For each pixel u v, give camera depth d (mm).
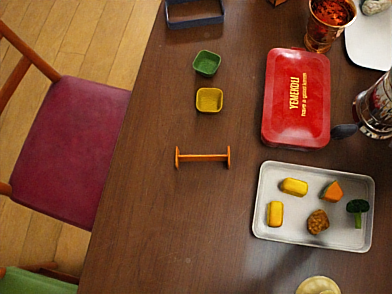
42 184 899
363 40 659
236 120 631
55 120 955
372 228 557
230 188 594
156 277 555
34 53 881
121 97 969
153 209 590
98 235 581
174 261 562
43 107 978
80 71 1549
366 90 628
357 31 666
